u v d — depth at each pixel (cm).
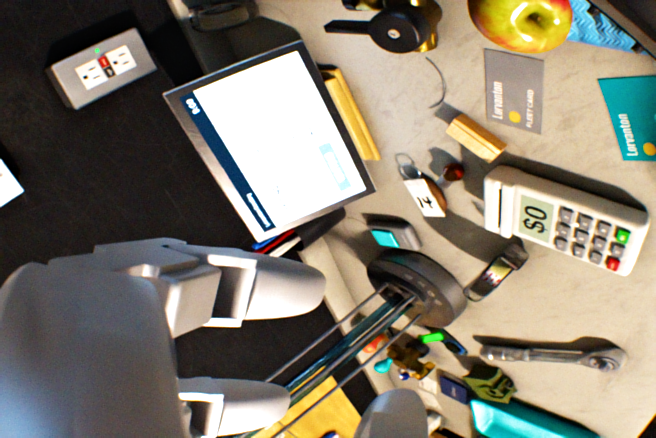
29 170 52.4
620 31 27.6
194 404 16.4
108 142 58.3
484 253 58.6
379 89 50.9
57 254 58.1
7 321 6.5
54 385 5.6
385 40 36.6
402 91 48.8
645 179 35.0
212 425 15.8
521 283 57.3
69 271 9.0
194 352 78.1
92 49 48.3
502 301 62.8
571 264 48.7
